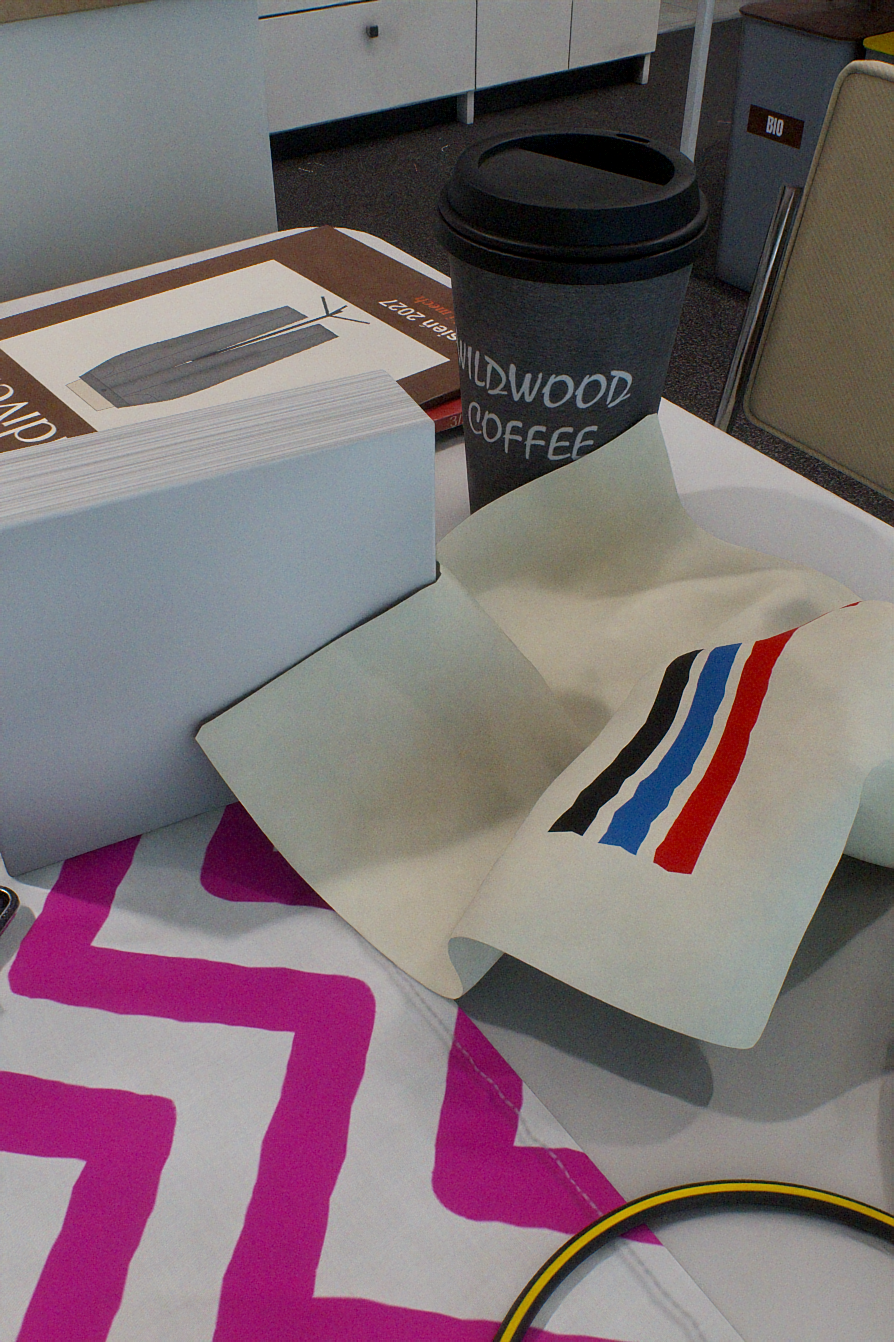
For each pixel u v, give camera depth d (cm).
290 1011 33.8
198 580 33.6
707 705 34.8
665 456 46.6
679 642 44.4
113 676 34.2
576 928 30.8
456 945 32.3
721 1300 28.1
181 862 37.8
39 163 73.3
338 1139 30.9
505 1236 29.1
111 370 58.7
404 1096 31.9
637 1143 31.0
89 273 78.9
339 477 33.6
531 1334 27.4
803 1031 33.5
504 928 30.9
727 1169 30.5
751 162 231.9
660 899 30.7
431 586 37.4
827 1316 27.9
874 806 32.9
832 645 33.2
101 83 73.0
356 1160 30.5
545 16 322.5
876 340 84.7
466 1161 30.5
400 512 35.3
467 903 36.6
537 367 42.0
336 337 61.6
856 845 35.2
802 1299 28.1
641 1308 27.9
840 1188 30.1
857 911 36.6
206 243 82.8
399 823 38.0
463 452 56.8
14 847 36.4
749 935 29.8
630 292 40.1
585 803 33.3
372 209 280.4
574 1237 28.6
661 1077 32.4
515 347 41.8
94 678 34.0
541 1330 27.5
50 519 30.4
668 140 319.3
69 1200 29.7
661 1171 30.4
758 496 54.1
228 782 36.7
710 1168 30.5
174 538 32.4
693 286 249.0
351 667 37.3
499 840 38.3
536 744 39.4
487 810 38.7
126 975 34.6
